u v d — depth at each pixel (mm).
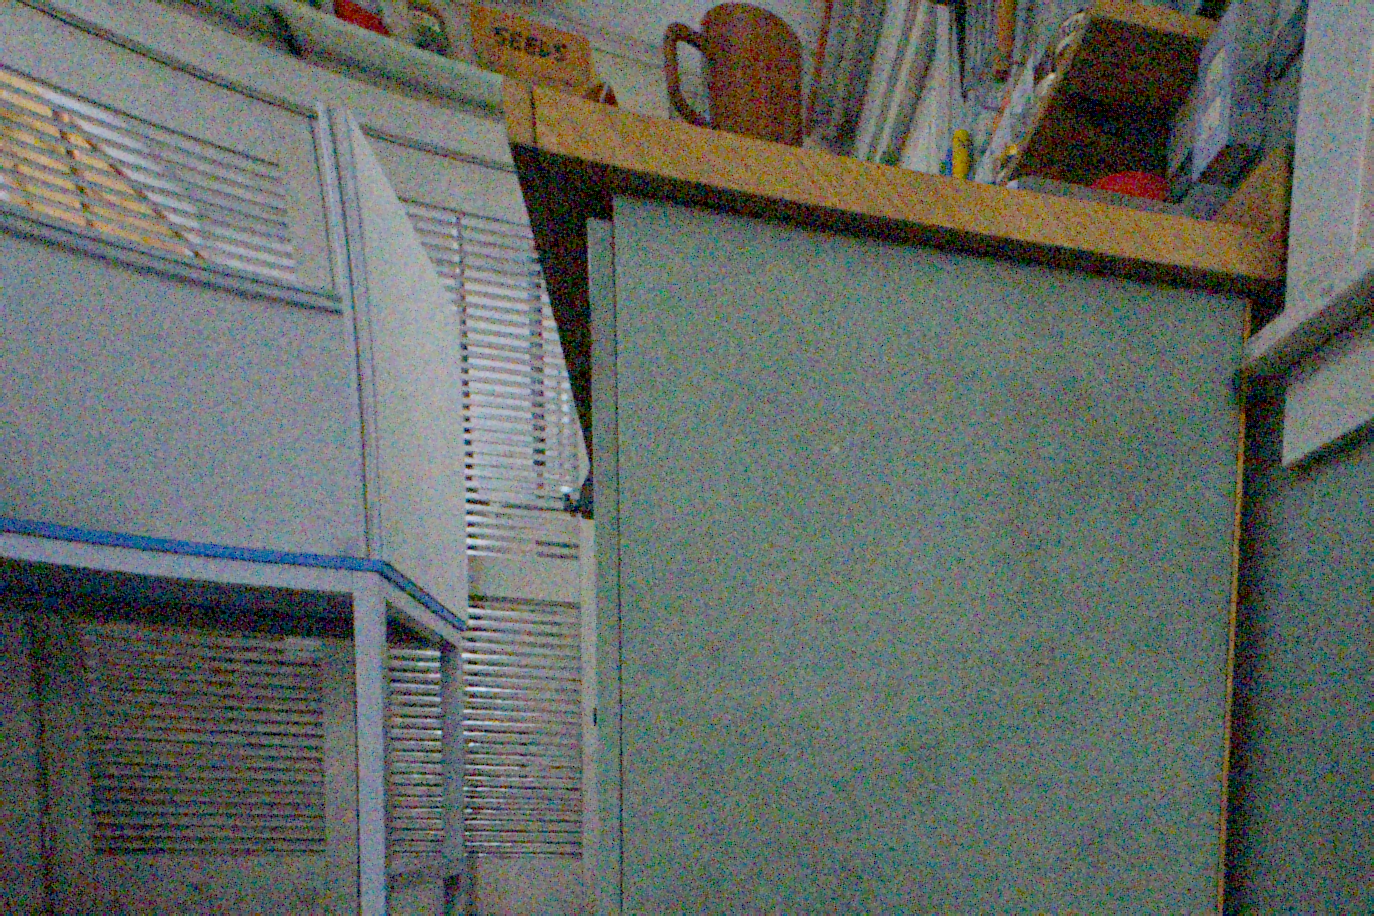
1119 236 972
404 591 2318
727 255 919
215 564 2070
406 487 2280
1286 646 1014
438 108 2980
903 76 2766
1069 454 1005
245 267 4181
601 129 862
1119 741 1038
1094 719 1030
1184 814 1061
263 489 2758
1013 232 948
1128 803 1045
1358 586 911
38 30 2832
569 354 1220
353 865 3059
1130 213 973
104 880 2923
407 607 2340
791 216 923
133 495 2703
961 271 969
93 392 2680
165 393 2706
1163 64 1189
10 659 2833
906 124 2964
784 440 940
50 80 2835
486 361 4385
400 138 2976
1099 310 1003
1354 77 903
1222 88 1071
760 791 955
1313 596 973
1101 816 1039
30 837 2864
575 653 3174
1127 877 1050
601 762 922
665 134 873
